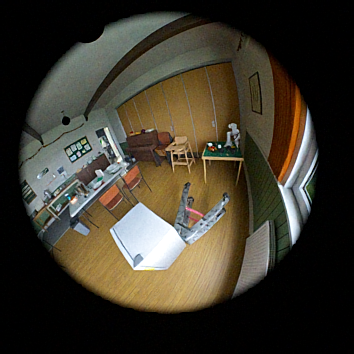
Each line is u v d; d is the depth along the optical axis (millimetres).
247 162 1703
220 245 899
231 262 641
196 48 1152
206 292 414
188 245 1049
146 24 420
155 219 732
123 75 1729
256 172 1126
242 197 1384
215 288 425
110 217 1788
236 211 1227
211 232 1112
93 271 680
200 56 1270
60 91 843
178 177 2455
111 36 443
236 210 1241
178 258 913
